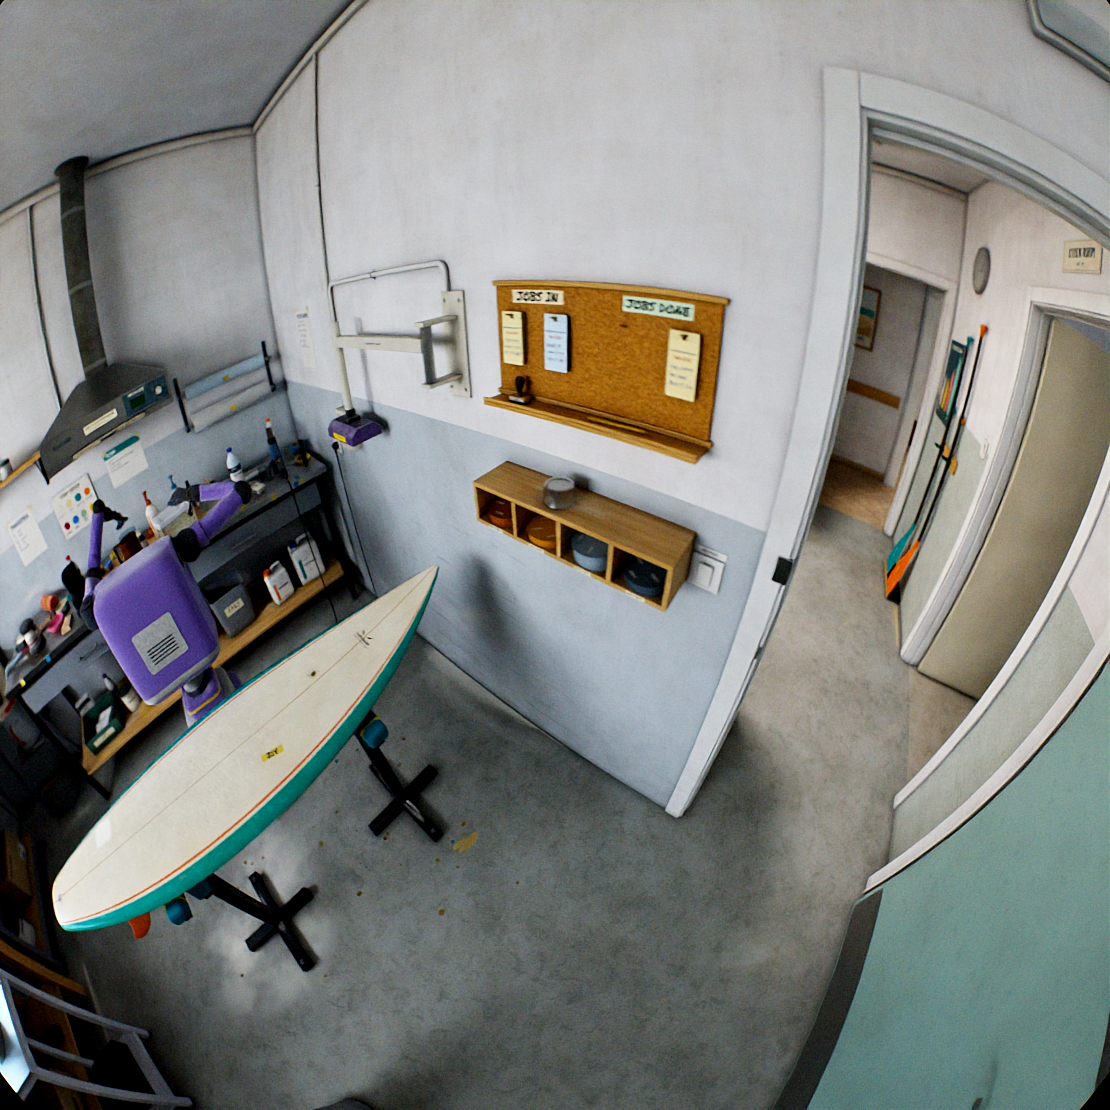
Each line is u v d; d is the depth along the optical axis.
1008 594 1.366
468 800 1.619
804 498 0.735
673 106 0.540
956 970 0.350
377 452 1.765
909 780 1.424
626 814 1.564
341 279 1.379
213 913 0.984
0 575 0.785
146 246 1.173
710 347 0.733
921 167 1.494
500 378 1.124
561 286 0.869
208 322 1.680
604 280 0.813
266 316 1.983
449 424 1.352
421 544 1.852
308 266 1.529
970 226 1.488
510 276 0.949
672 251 0.697
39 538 1.028
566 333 0.898
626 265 0.767
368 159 1.029
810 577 2.696
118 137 0.637
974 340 1.601
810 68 0.360
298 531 2.661
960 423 1.747
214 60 0.627
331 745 0.939
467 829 1.514
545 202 0.797
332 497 2.419
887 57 0.261
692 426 0.833
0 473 0.688
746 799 1.555
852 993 0.677
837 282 0.527
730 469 0.831
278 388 2.223
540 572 1.385
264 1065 0.555
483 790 1.659
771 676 2.072
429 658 2.245
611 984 1.021
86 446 1.059
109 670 1.528
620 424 0.906
